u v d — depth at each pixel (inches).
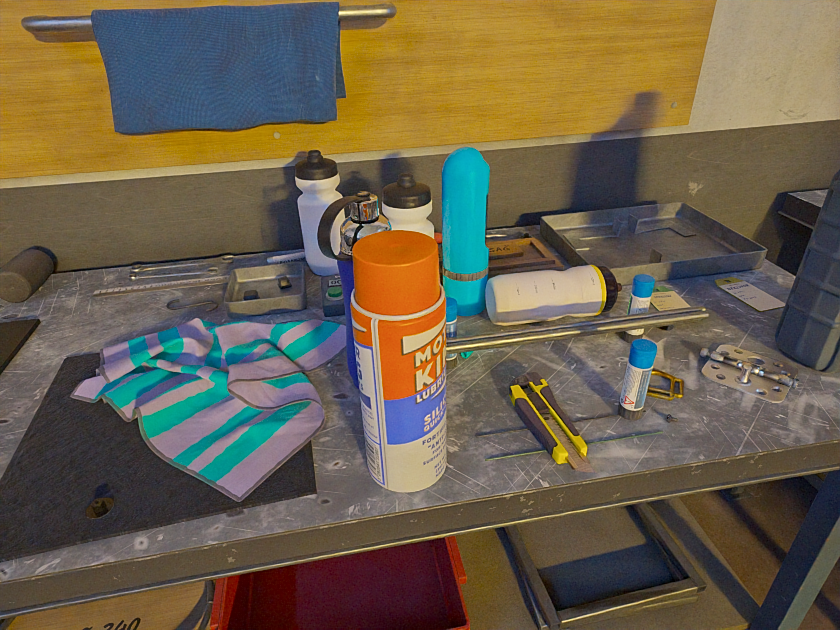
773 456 22.92
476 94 38.24
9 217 37.75
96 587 19.76
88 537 19.94
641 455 22.60
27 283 34.80
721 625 38.10
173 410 25.07
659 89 40.39
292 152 38.04
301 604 40.05
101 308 34.55
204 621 37.82
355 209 22.35
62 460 23.25
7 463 23.45
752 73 41.87
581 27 37.25
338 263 23.58
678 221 43.02
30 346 31.11
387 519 20.71
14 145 34.90
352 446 23.56
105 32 29.80
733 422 24.08
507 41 36.86
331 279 34.86
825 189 47.18
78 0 31.74
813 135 45.49
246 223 40.81
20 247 38.88
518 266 36.35
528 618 38.84
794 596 33.91
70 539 19.90
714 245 39.08
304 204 34.61
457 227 29.41
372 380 18.79
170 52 30.82
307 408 25.40
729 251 38.17
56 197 37.61
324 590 40.89
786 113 44.05
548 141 41.71
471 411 25.21
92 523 20.46
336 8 31.37
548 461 22.48
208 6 30.58
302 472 22.20
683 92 40.83
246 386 25.87
